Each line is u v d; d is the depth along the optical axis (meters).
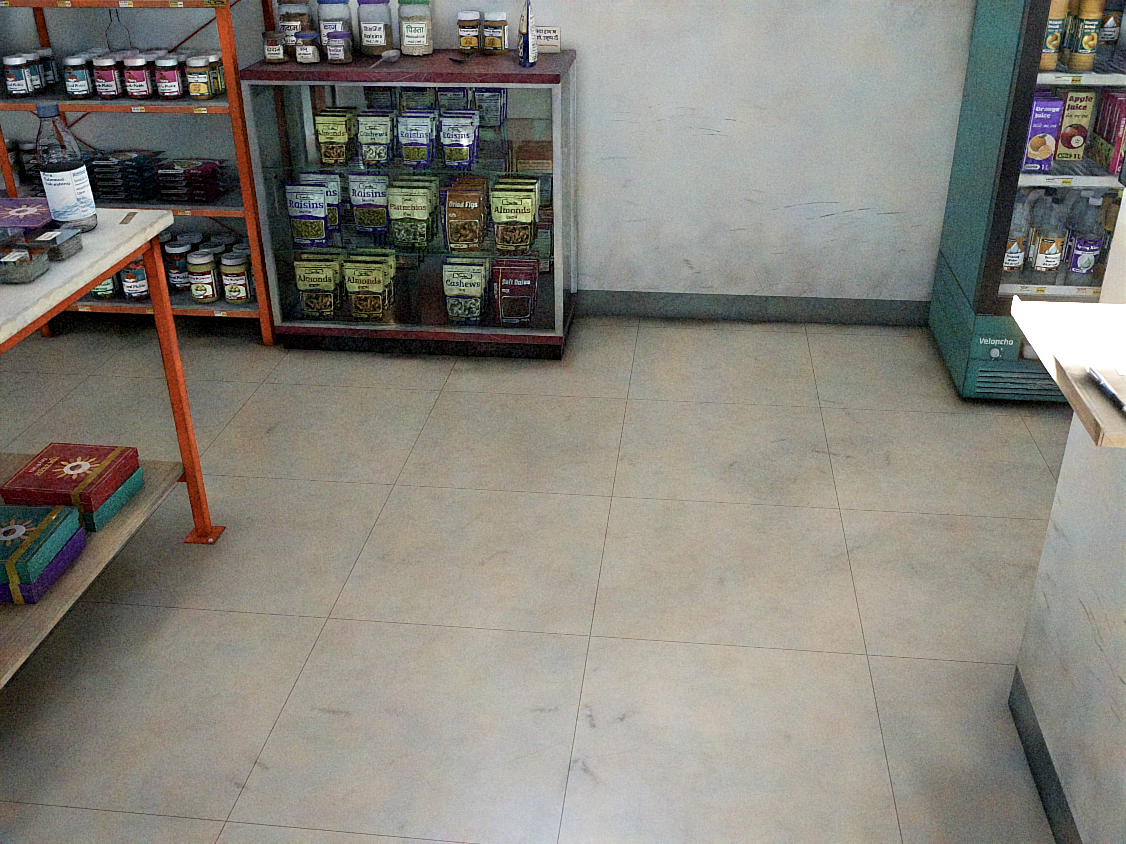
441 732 2.203
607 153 3.870
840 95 3.687
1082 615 1.867
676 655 2.405
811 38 3.617
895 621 2.502
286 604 2.583
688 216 3.938
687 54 3.687
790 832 1.971
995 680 2.322
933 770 2.099
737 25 3.626
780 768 2.108
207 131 4.009
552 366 3.749
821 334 3.968
